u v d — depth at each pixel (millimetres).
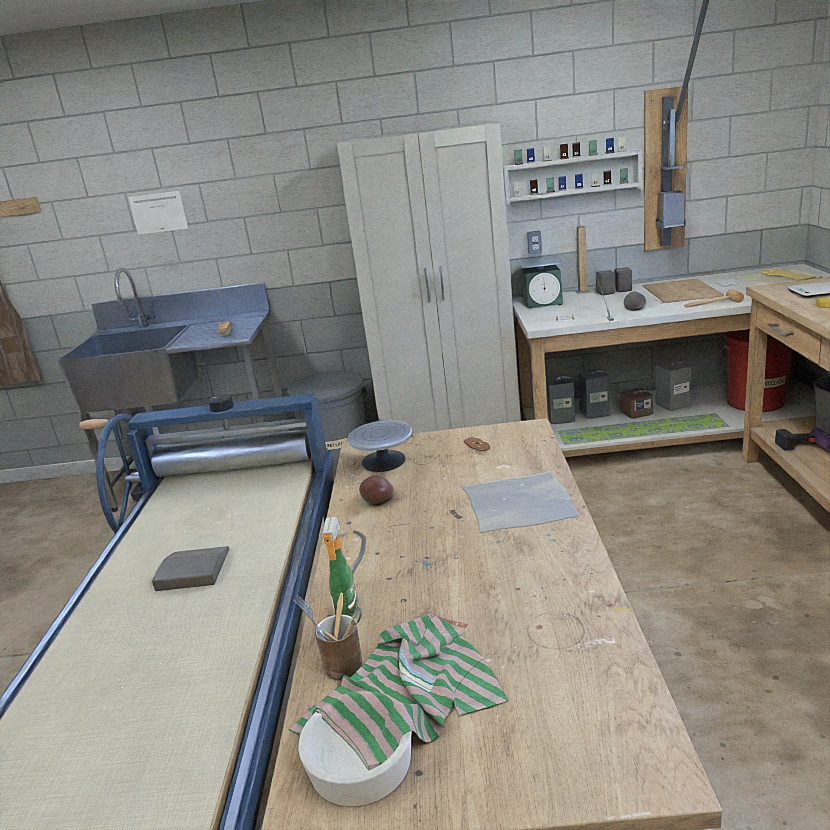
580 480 3748
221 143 3834
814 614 2637
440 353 3754
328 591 1692
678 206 3827
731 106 3793
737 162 3901
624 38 3664
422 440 2406
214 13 3600
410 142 3356
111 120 3784
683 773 1138
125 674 1508
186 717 1375
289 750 1273
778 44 3683
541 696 1319
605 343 3585
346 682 1392
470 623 1528
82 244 4028
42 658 1592
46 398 4378
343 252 4062
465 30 3642
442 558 1761
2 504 4301
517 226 4018
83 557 3624
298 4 3589
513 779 1165
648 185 3918
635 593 2864
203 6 3538
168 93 3738
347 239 4034
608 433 3889
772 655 2477
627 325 3521
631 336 3572
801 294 3194
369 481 2026
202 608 1688
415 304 3660
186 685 1456
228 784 1241
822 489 3028
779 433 3389
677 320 3515
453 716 1300
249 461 2286
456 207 3479
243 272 4098
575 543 1753
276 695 1436
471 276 3609
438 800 1145
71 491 4355
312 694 1391
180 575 1769
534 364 3614
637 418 4028
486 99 3766
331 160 3873
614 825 1082
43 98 3740
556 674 1364
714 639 2580
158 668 1513
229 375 4335
